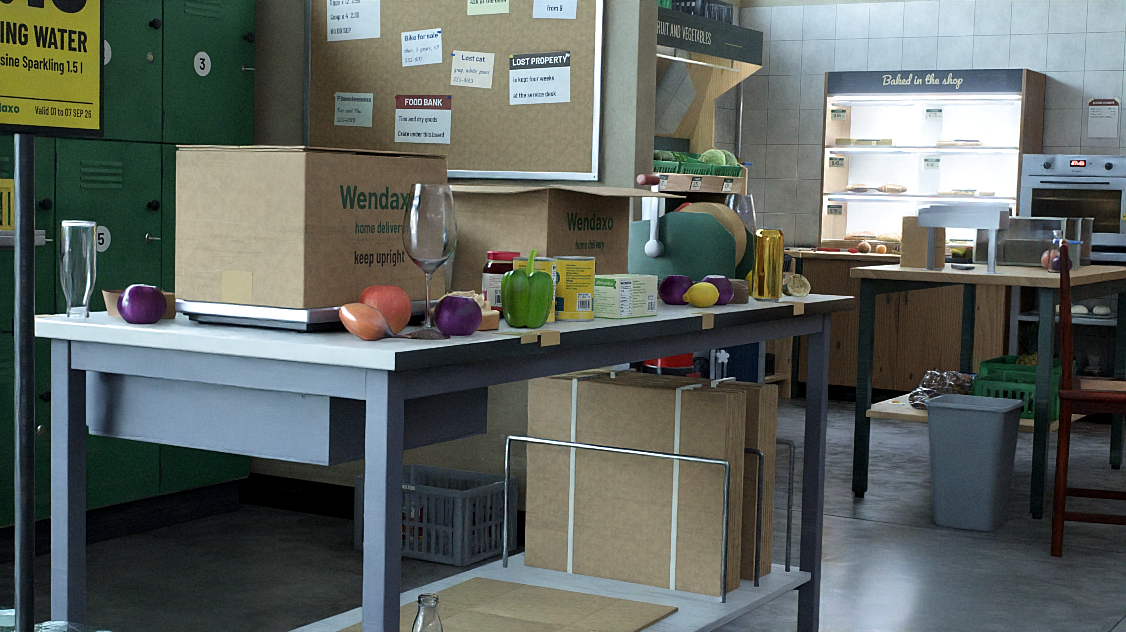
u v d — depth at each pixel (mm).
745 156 9614
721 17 8523
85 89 1879
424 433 2641
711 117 8990
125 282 4841
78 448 2623
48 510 4639
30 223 1817
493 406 5004
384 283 2554
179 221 2511
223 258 2468
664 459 3566
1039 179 8192
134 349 2524
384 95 5127
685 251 3669
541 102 4838
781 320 3511
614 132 4738
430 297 2662
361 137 5182
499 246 3152
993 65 8848
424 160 2624
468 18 4952
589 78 4753
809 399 3753
